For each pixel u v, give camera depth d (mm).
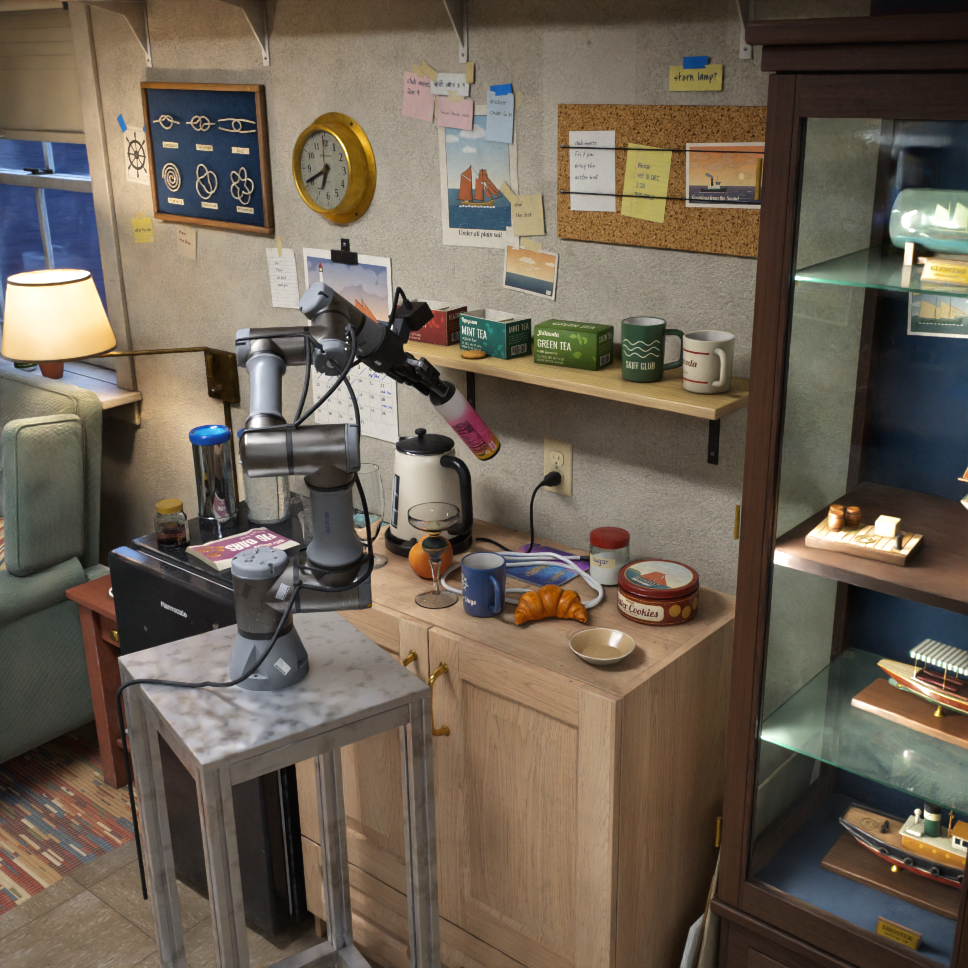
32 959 2588
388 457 2712
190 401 3168
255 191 2742
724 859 1834
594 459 2319
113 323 3277
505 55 2194
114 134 3060
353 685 1888
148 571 2499
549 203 2221
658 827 2034
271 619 1859
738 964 1881
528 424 2406
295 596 1823
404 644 2127
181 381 3169
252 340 1860
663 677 1931
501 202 2292
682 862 2140
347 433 1747
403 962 2408
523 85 2186
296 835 2553
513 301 2343
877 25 1320
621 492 2298
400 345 2014
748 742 1742
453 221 2385
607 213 2131
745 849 1802
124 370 3306
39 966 2567
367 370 2671
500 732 2025
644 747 1932
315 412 2832
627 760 1896
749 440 1601
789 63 1415
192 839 2694
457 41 2258
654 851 2042
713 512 2171
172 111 2860
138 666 1961
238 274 2886
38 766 3287
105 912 2725
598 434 2295
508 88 2205
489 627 2070
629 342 2016
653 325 1997
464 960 2278
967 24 1260
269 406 1790
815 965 1780
